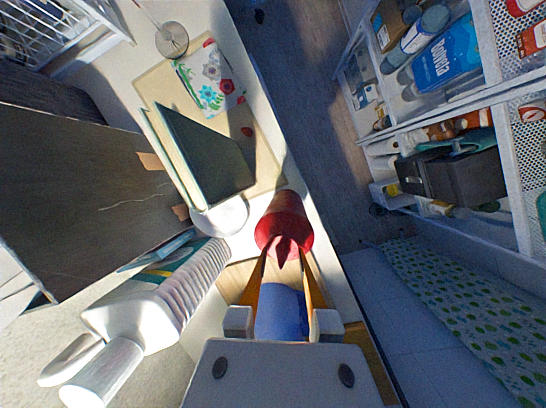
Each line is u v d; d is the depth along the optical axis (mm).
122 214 243
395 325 744
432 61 496
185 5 288
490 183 457
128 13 301
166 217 315
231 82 305
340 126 1140
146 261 293
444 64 470
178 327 211
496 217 675
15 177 165
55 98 282
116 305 203
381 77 659
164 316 199
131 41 303
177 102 327
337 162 1200
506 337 517
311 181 1255
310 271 117
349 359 60
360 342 402
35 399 267
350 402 50
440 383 540
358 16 912
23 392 261
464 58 427
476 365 548
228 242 397
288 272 381
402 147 713
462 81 589
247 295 95
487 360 489
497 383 500
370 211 1244
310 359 60
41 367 283
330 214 1303
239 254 402
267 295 360
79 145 229
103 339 199
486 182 458
